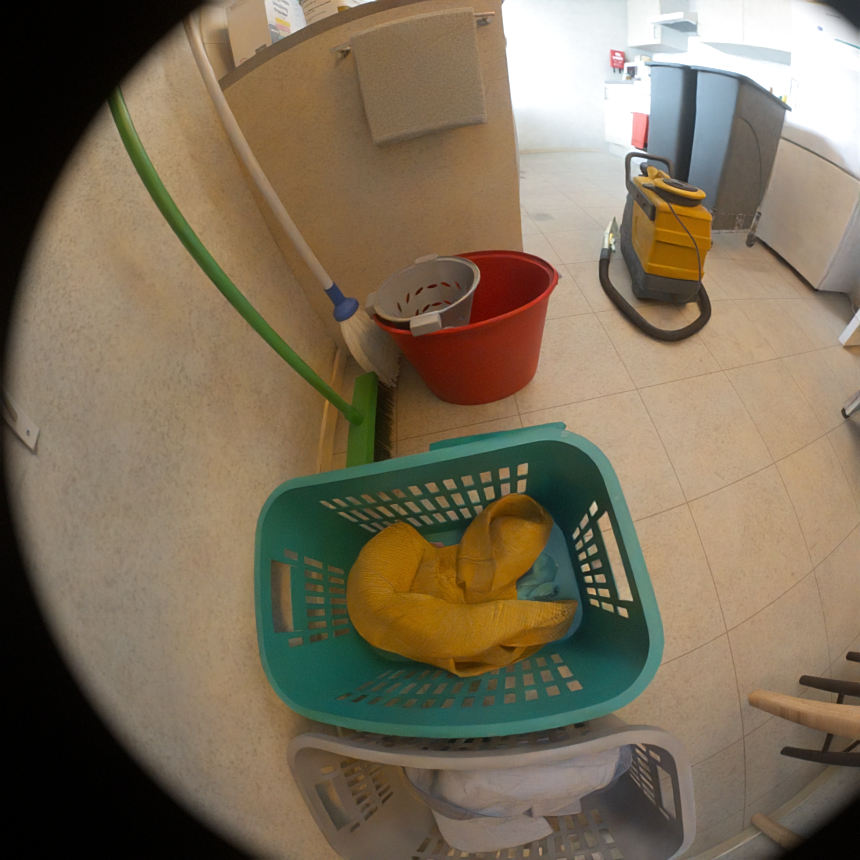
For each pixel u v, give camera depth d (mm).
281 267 528
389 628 344
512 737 252
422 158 456
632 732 180
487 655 384
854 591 326
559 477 441
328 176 420
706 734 268
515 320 513
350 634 414
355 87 276
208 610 197
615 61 1433
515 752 183
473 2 163
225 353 354
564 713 205
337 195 465
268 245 466
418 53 226
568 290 935
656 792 146
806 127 450
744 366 725
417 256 656
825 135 381
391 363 738
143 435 171
